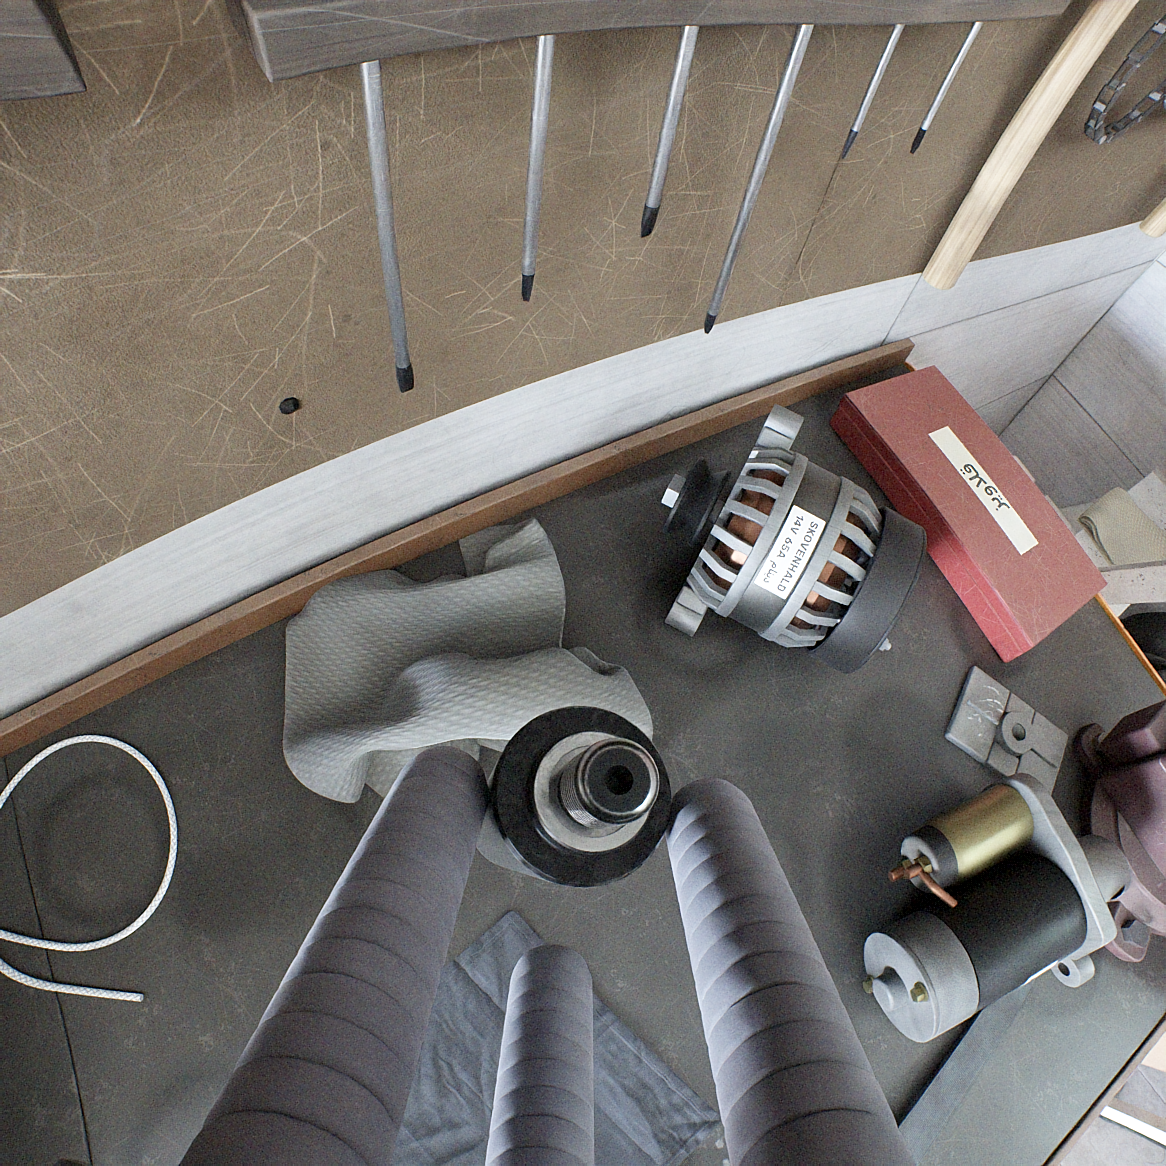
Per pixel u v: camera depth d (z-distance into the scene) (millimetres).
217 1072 330
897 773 460
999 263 613
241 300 230
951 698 491
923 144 340
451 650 466
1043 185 445
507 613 476
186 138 167
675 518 452
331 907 74
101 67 142
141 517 290
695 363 509
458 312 300
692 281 364
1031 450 1262
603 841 104
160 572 382
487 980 376
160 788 398
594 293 335
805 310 519
